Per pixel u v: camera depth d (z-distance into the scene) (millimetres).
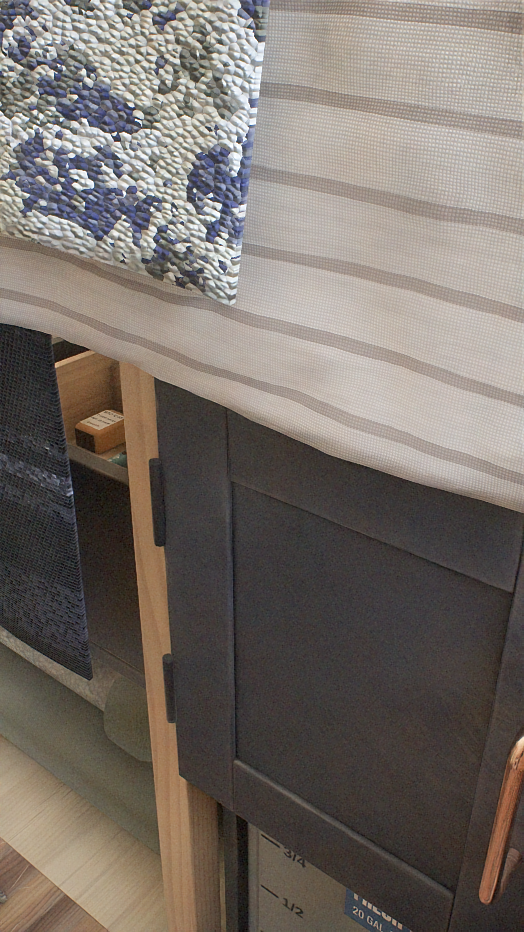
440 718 449
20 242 455
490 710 425
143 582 601
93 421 1039
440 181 300
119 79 346
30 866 929
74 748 988
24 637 657
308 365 372
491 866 402
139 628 698
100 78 350
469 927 492
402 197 312
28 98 366
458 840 477
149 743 940
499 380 323
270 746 558
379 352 352
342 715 499
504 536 374
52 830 971
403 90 295
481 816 451
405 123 298
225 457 470
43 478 559
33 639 649
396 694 463
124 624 711
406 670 451
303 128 324
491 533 378
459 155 292
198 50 322
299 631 494
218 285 360
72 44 349
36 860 936
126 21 335
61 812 993
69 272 448
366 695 479
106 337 448
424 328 333
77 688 1044
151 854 944
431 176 301
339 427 371
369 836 528
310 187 333
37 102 365
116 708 961
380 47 292
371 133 307
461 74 281
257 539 487
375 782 504
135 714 943
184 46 325
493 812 444
